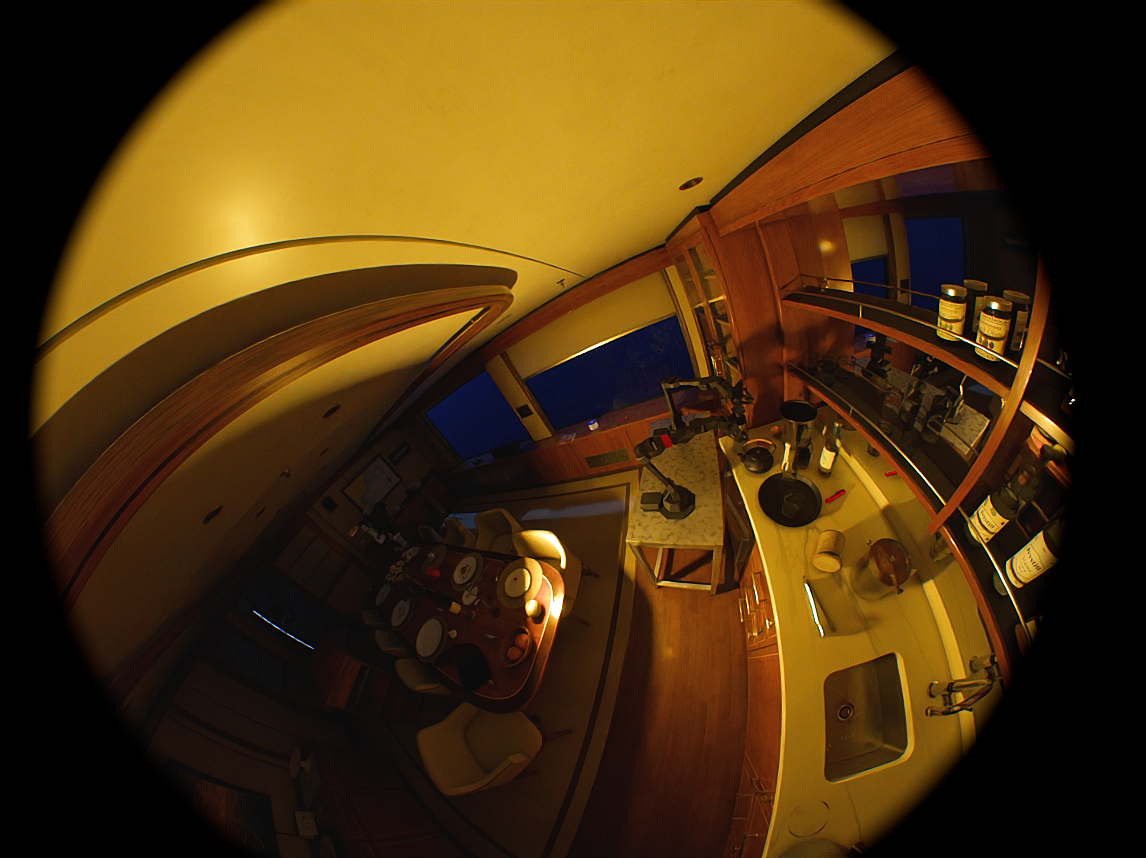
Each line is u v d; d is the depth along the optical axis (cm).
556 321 203.9
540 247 50.3
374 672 110.1
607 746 55.8
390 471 356.3
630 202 38.9
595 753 53.5
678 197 41.0
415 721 89.4
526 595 115.2
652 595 135.2
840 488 46.4
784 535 54.3
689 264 93.6
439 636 107.5
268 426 26.2
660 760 37.3
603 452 253.6
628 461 250.9
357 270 18.4
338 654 88.6
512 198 23.1
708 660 77.0
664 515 99.8
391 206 12.9
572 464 279.9
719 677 64.7
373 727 76.9
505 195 21.6
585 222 44.4
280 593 233.2
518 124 9.4
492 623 106.5
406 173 10.0
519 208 26.8
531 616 97.3
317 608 282.7
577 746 60.6
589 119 10.3
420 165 10.0
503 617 107.7
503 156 13.6
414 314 31.6
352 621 202.3
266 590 190.0
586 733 67.4
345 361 38.1
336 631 141.2
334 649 94.3
